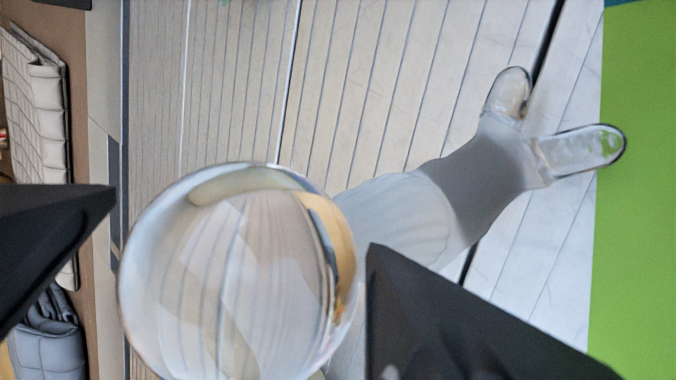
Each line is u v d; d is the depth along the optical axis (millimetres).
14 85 985
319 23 232
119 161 523
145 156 456
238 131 309
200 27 330
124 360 643
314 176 253
